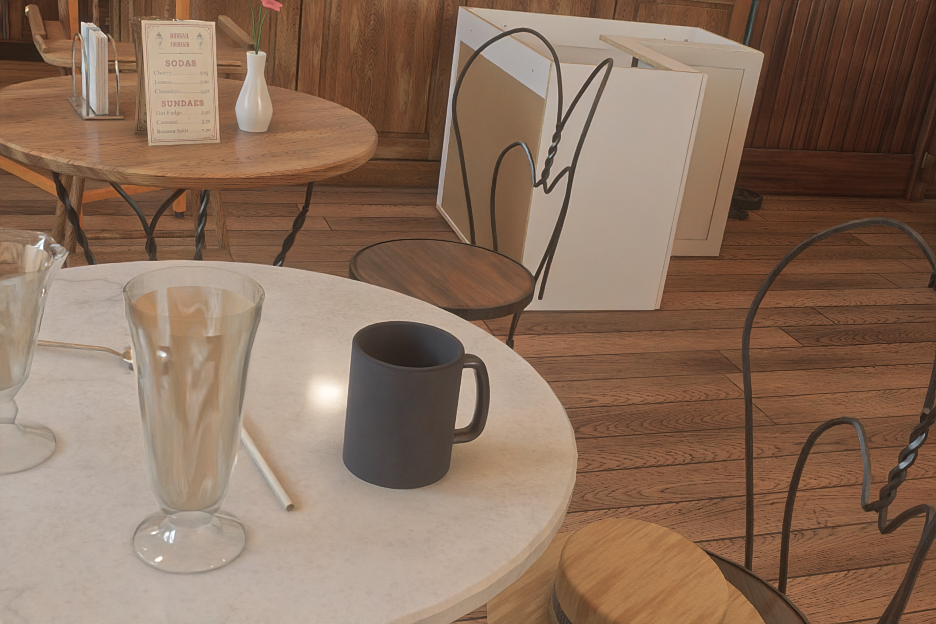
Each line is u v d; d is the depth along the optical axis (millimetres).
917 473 2442
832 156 4543
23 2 4996
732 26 4146
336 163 1528
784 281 3544
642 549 1103
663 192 3003
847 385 2841
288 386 896
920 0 4374
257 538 700
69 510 702
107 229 3220
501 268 2026
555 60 1982
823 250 3912
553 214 2934
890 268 3815
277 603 644
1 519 684
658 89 2866
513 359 999
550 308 3058
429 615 657
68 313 972
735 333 3077
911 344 3168
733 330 3096
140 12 3433
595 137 2873
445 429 772
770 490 2292
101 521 696
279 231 3387
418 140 3926
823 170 4558
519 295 1911
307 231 3419
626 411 2548
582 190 2929
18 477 729
